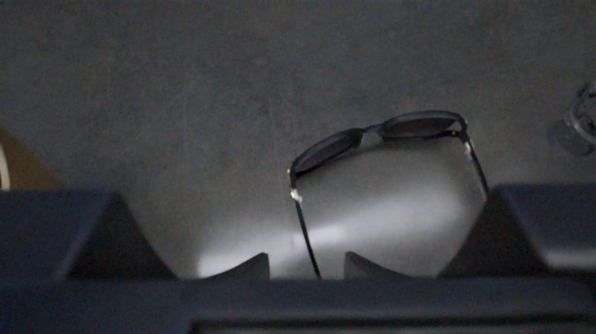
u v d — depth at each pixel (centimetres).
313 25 37.6
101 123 35.4
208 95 35.9
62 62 37.4
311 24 37.6
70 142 35.0
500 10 37.4
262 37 37.4
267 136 34.5
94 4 39.2
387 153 33.7
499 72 35.6
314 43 37.0
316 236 32.0
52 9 39.2
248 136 34.6
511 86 35.1
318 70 36.2
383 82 35.6
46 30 38.5
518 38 36.5
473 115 34.5
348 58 36.5
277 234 32.1
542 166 33.0
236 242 32.0
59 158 34.6
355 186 33.0
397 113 34.8
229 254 31.8
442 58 36.1
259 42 37.3
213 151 34.3
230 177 33.6
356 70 36.1
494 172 33.0
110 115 35.6
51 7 39.3
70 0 39.4
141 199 33.3
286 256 31.6
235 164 33.9
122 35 38.0
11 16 39.1
